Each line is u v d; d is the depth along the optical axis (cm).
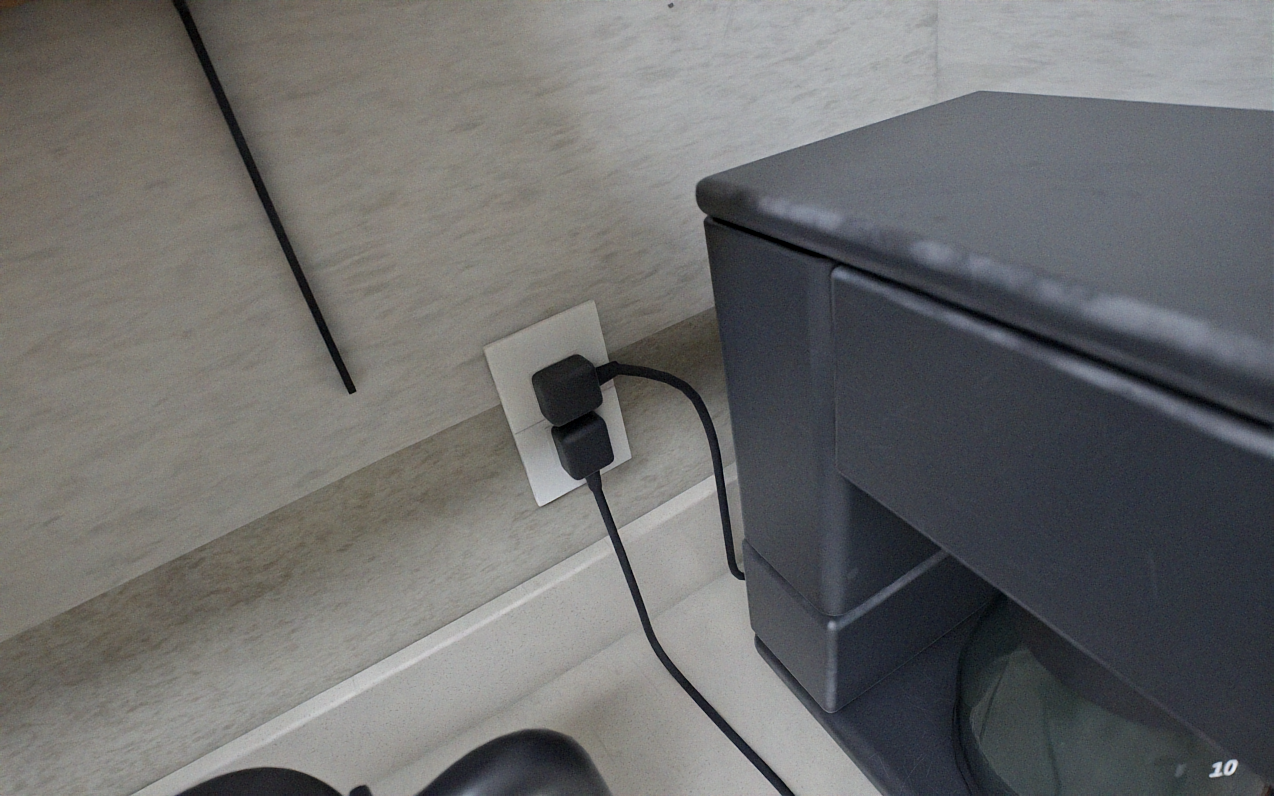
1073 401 14.7
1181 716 14.9
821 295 22.7
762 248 24.4
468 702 43.1
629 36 32.6
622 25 32.1
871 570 31.1
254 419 30.7
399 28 27.2
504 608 41.7
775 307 25.3
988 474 18.3
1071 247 15.4
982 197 19.3
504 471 39.3
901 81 43.2
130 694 32.5
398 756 41.9
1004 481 17.8
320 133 27.4
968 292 16.4
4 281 23.4
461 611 41.9
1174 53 31.8
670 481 46.8
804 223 21.6
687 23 33.8
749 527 36.3
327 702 37.8
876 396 21.7
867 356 21.4
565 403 36.2
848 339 21.9
